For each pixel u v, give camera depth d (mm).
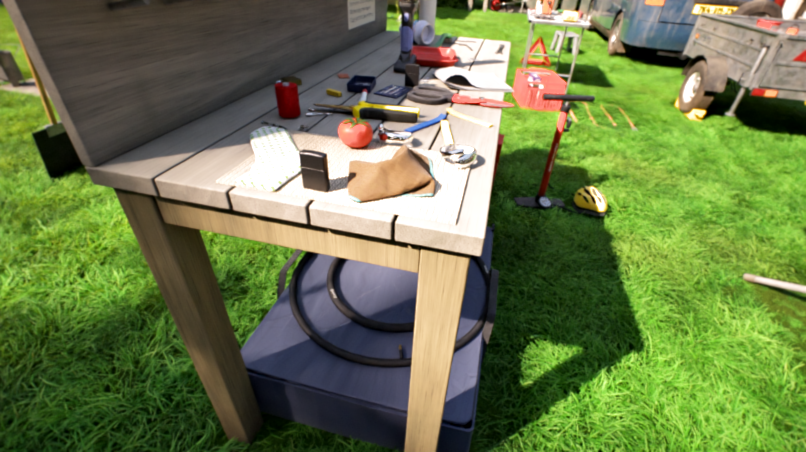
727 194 2323
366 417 980
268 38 908
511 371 1233
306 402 1011
